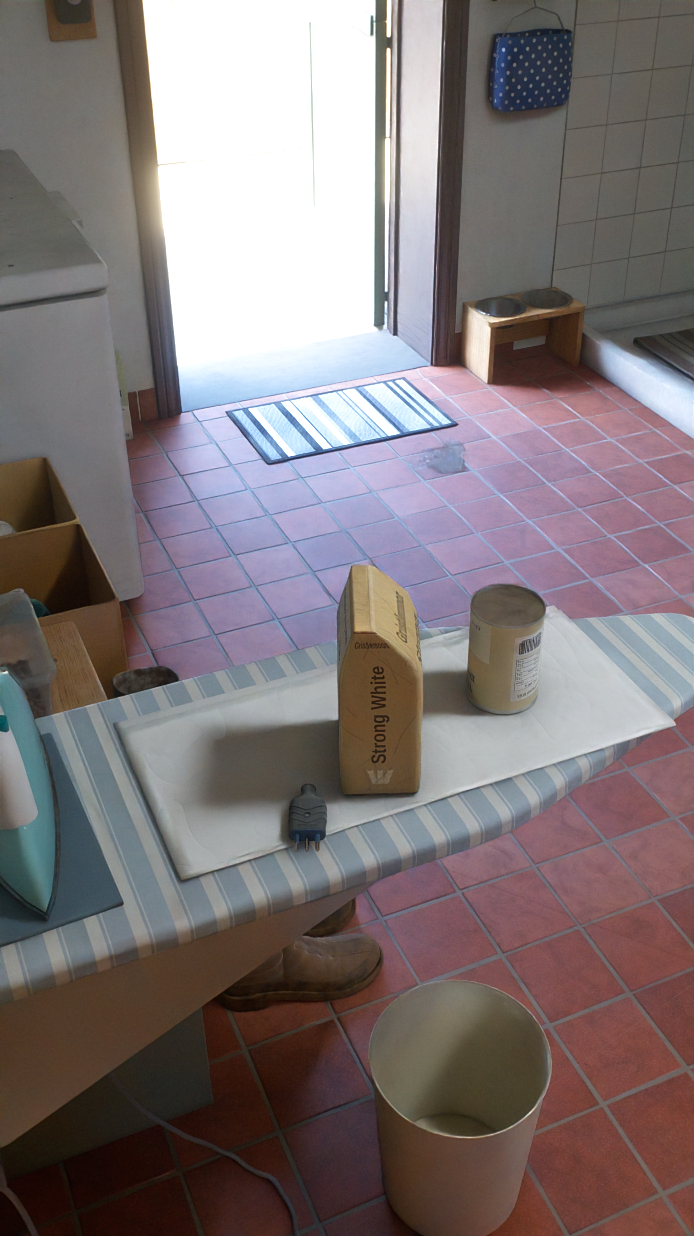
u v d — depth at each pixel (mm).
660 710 1257
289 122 6271
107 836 1123
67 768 1199
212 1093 1896
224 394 3945
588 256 4140
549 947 2122
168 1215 1739
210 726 1243
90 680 2011
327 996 2027
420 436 3704
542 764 1192
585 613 2941
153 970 1108
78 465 2688
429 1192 1625
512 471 3519
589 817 2379
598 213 4065
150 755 1208
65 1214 1743
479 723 1245
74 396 2599
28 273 2433
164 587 3046
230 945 1132
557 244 4066
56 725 1252
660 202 4141
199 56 5925
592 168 3965
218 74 6005
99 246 3469
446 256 3910
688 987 2050
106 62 3219
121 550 2847
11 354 2496
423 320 4097
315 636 2871
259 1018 2008
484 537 3228
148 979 1111
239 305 4594
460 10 3502
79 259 2494
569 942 2131
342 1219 1732
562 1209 1741
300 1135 1837
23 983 998
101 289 2504
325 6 4208
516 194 3913
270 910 1070
